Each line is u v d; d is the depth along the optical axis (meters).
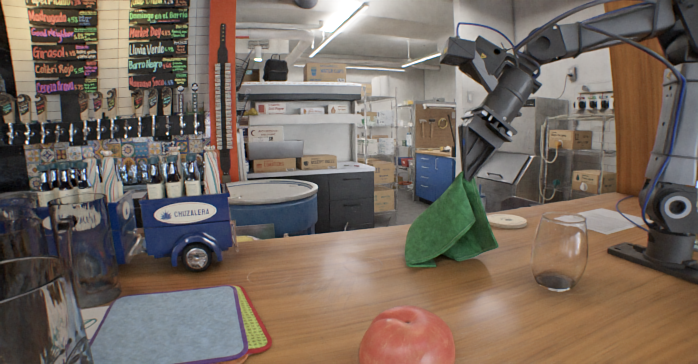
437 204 0.590
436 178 5.249
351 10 4.286
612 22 0.440
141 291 0.447
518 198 1.582
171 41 2.264
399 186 6.926
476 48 0.541
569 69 2.861
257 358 0.320
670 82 0.436
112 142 2.308
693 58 0.408
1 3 1.933
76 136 2.100
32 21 1.920
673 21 0.408
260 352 0.330
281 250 0.644
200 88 2.484
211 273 0.528
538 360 0.294
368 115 4.785
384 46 7.984
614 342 0.304
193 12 2.375
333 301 0.447
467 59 0.523
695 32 0.394
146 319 0.360
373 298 0.454
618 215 0.792
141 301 0.402
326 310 0.423
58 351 0.162
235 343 0.331
